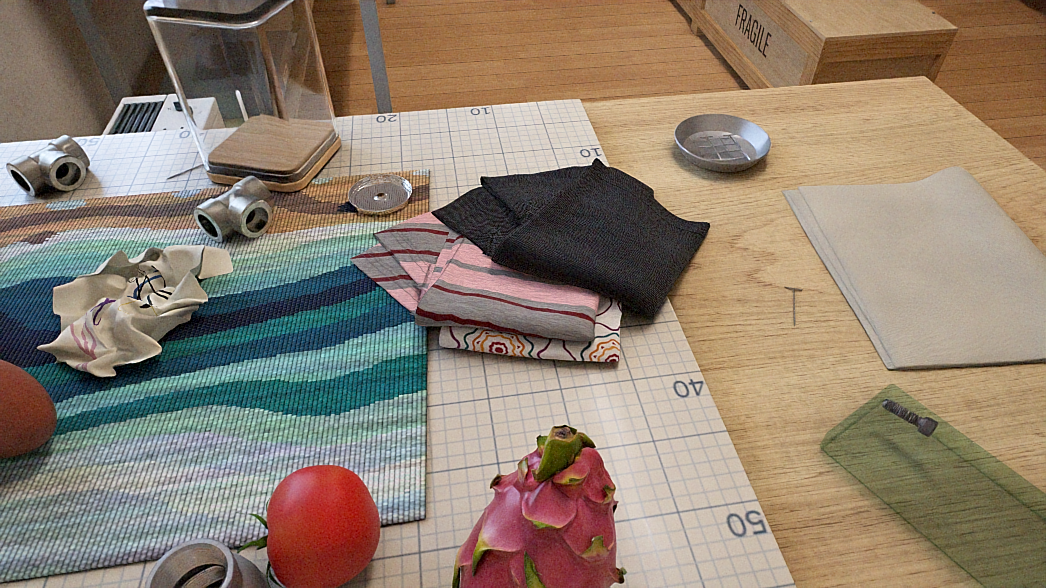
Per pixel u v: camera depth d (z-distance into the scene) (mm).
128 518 388
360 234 575
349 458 417
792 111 780
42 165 602
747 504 399
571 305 486
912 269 576
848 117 770
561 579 296
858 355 512
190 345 483
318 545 325
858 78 2170
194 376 463
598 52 2866
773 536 385
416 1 3266
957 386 491
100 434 429
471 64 2779
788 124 758
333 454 419
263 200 561
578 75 2712
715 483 408
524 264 505
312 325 498
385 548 378
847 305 550
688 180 678
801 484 433
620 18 3128
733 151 709
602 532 308
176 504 394
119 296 515
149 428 432
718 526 388
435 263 535
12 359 473
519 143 686
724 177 682
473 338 475
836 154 714
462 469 415
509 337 474
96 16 1667
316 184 628
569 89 2626
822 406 477
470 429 436
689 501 400
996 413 473
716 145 716
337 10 3182
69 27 1755
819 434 460
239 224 550
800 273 578
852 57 2090
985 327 527
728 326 533
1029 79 2703
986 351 510
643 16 3146
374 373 466
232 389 455
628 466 417
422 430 432
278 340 487
